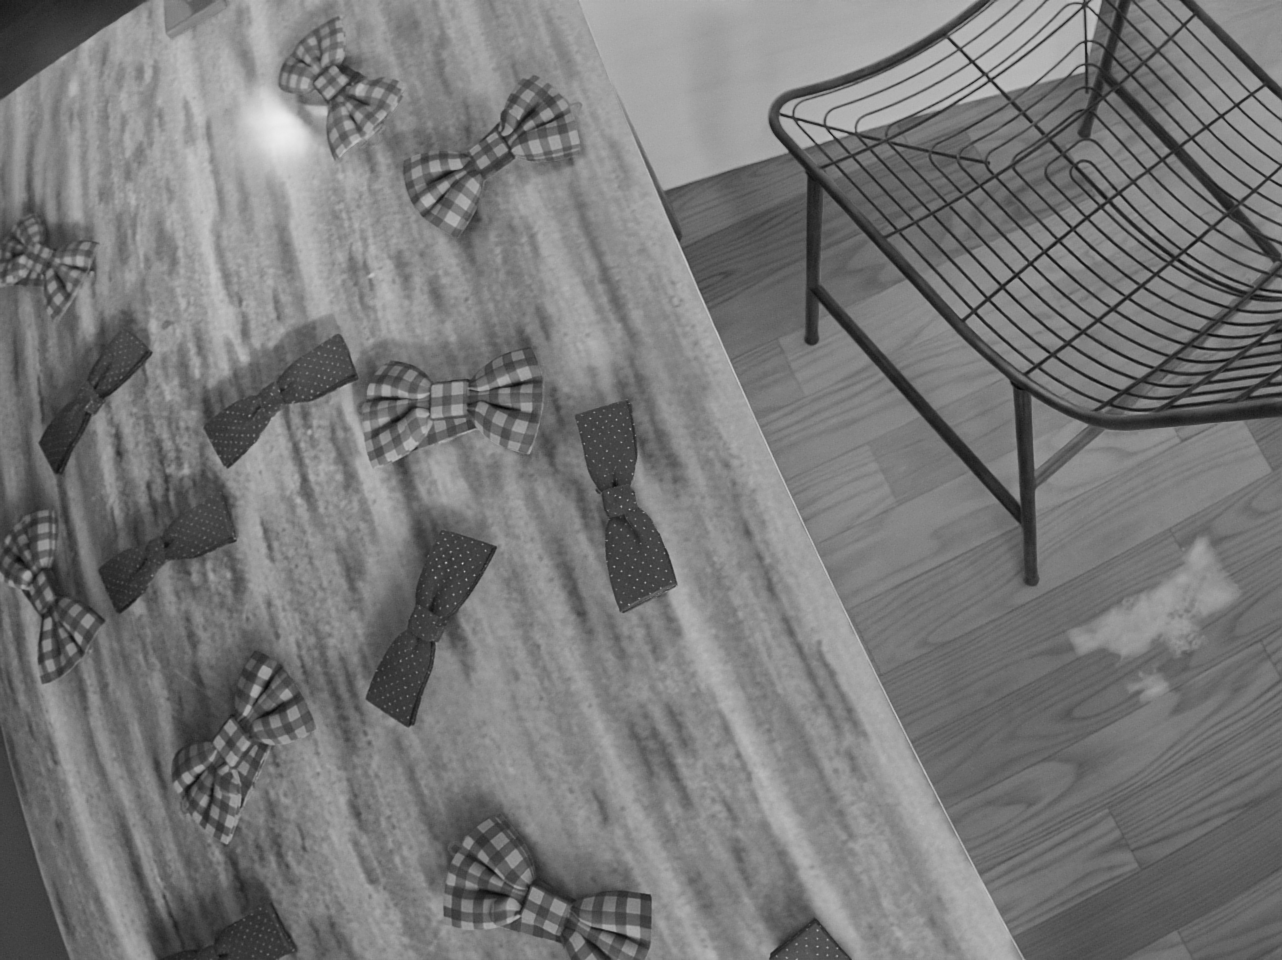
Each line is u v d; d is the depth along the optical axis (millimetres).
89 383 587
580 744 553
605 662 568
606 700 562
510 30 699
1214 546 1396
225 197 652
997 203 1046
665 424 613
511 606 575
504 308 632
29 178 655
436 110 677
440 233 647
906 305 1489
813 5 1246
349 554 579
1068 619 1360
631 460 591
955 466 1419
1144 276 1516
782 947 509
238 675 550
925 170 1557
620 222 653
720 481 604
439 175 644
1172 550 1393
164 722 536
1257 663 1348
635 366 624
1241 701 1332
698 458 608
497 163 647
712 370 625
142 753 528
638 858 535
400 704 541
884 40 1366
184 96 680
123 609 549
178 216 647
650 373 623
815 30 1295
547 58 692
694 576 586
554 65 690
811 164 1004
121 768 523
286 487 590
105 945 483
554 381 619
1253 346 823
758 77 1347
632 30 1168
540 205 656
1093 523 1401
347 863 520
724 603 582
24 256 614
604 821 540
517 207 655
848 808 549
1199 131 1075
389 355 620
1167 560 1389
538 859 531
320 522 584
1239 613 1369
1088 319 1492
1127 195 1556
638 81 1262
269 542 578
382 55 691
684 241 1509
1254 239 1335
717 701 565
